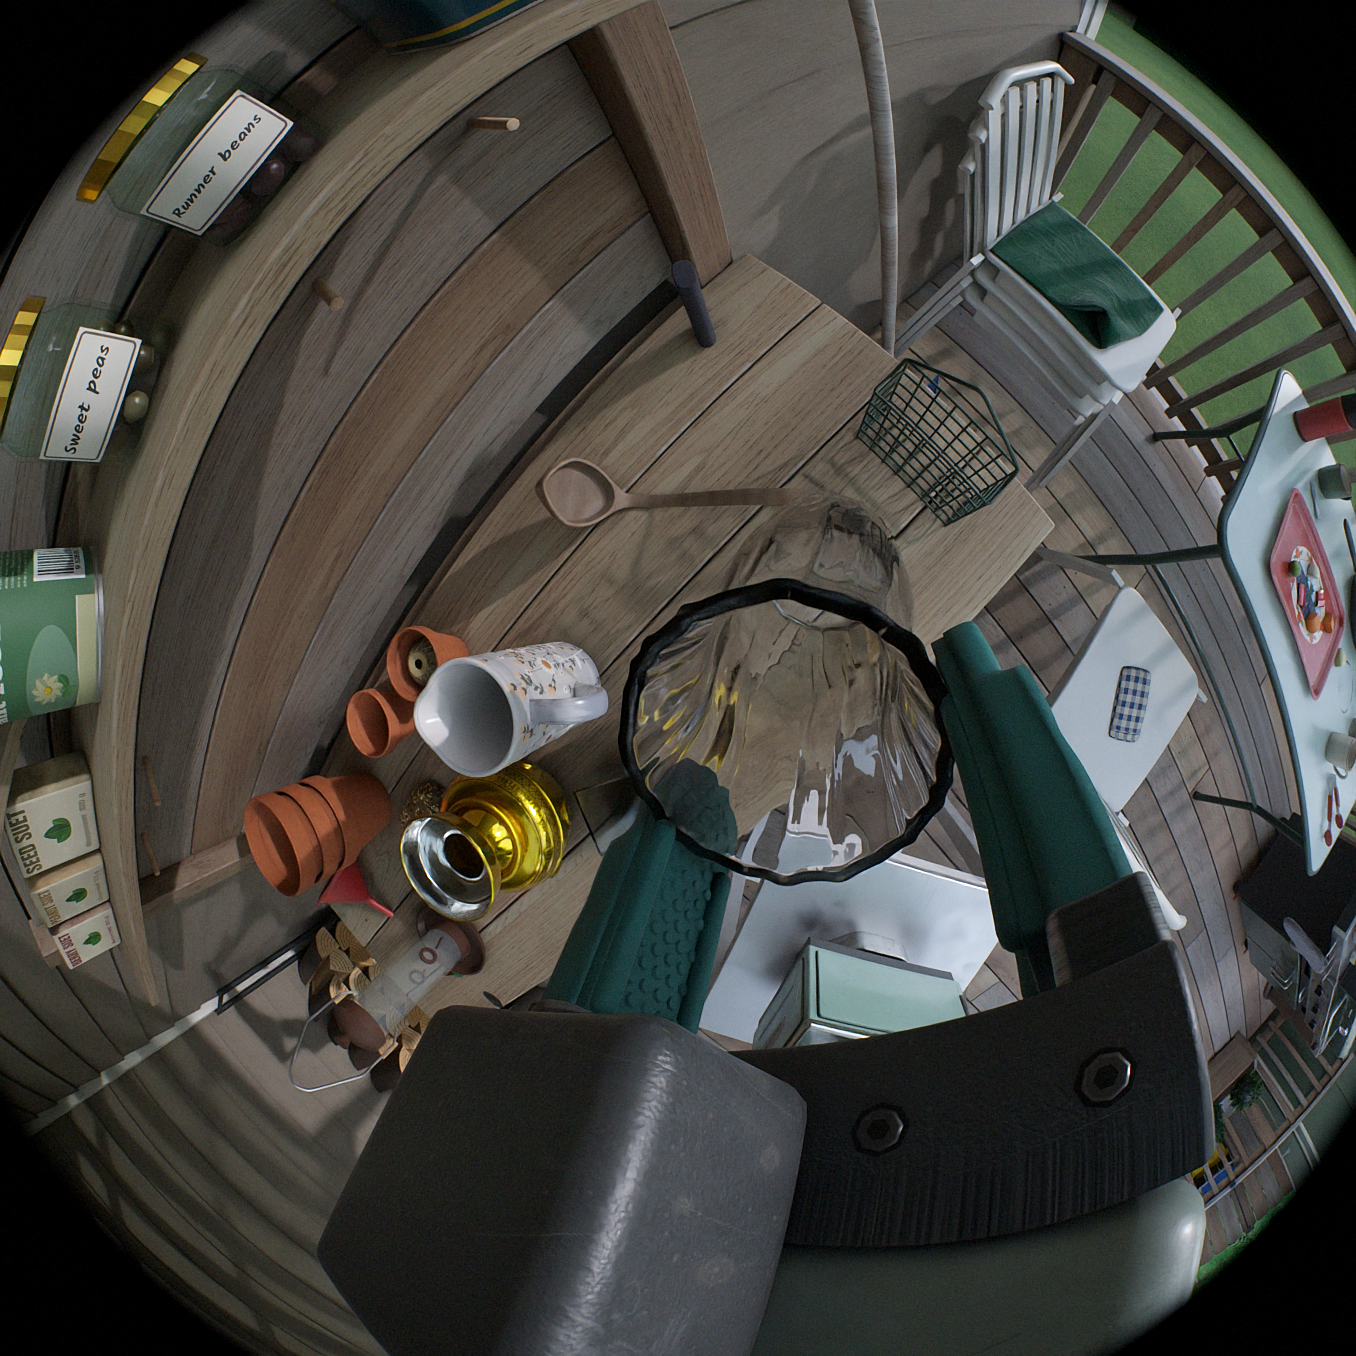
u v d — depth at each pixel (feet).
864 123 1.267
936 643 0.303
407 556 1.883
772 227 1.781
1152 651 2.650
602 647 1.866
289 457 1.030
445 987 2.360
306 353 0.825
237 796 1.862
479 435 1.660
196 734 1.353
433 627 2.020
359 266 0.739
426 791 2.065
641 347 1.678
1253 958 2.999
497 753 1.496
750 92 0.889
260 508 1.060
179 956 2.182
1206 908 3.712
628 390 1.713
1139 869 1.645
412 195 0.663
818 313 1.521
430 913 2.259
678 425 1.696
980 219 1.842
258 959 4.013
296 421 0.962
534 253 1.098
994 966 4.532
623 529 1.790
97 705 0.538
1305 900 2.010
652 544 1.776
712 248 1.413
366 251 0.716
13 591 0.250
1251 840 3.438
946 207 2.483
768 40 0.648
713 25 0.546
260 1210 1.555
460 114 0.523
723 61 0.717
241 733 1.633
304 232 0.308
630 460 1.750
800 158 1.393
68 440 0.236
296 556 1.331
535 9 0.183
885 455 1.478
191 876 1.636
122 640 0.458
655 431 1.716
